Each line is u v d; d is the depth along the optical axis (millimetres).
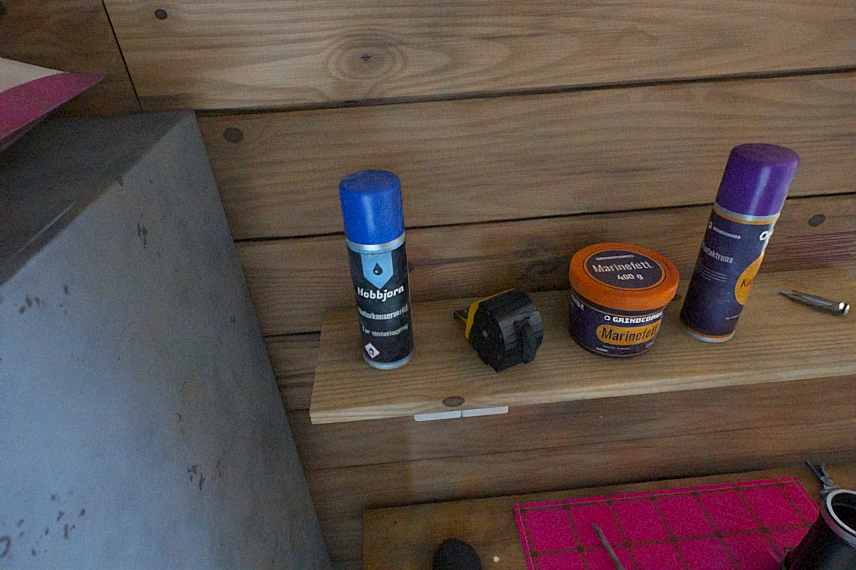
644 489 871
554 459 845
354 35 462
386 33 463
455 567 753
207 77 473
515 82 496
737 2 471
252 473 554
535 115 515
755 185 449
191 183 456
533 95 507
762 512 825
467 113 508
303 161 524
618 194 573
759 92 519
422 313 615
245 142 508
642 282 499
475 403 504
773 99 524
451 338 574
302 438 767
